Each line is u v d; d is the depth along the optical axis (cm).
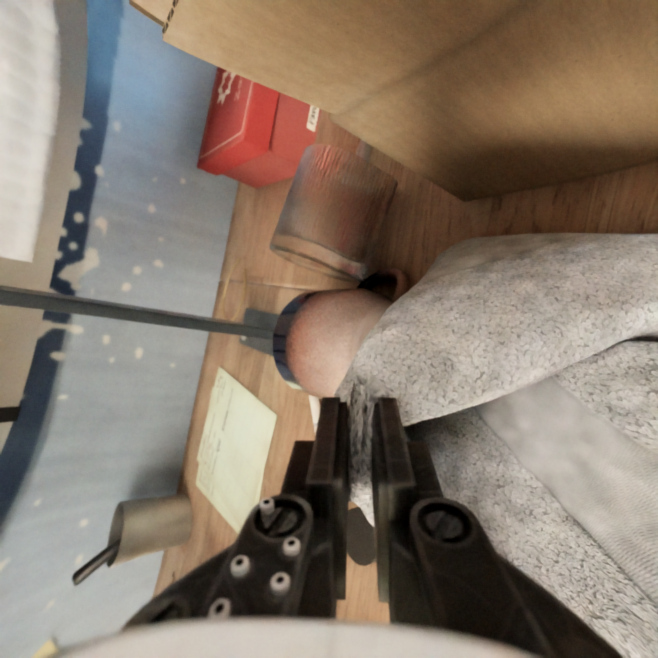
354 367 12.2
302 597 6.6
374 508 9.8
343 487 8.0
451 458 19.1
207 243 61.7
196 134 59.0
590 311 13.2
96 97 51.0
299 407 39.8
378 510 7.6
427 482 8.4
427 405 11.7
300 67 15.4
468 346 12.6
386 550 7.7
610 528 14.3
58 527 53.5
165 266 58.1
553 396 15.4
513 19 12.8
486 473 17.6
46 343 50.1
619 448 14.0
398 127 19.7
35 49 48.1
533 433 16.1
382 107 18.2
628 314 13.2
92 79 50.7
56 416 51.6
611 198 20.9
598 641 5.7
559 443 15.3
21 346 48.7
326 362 24.4
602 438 14.3
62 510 53.4
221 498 49.5
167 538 53.2
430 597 5.5
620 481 14.1
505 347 12.6
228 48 14.4
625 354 14.1
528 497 16.2
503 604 5.3
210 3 12.4
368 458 10.1
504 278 15.7
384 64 15.0
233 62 15.3
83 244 51.4
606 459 14.3
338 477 7.7
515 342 12.7
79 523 54.8
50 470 52.0
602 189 21.3
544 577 15.8
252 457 44.9
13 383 48.7
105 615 58.8
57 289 50.2
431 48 14.0
